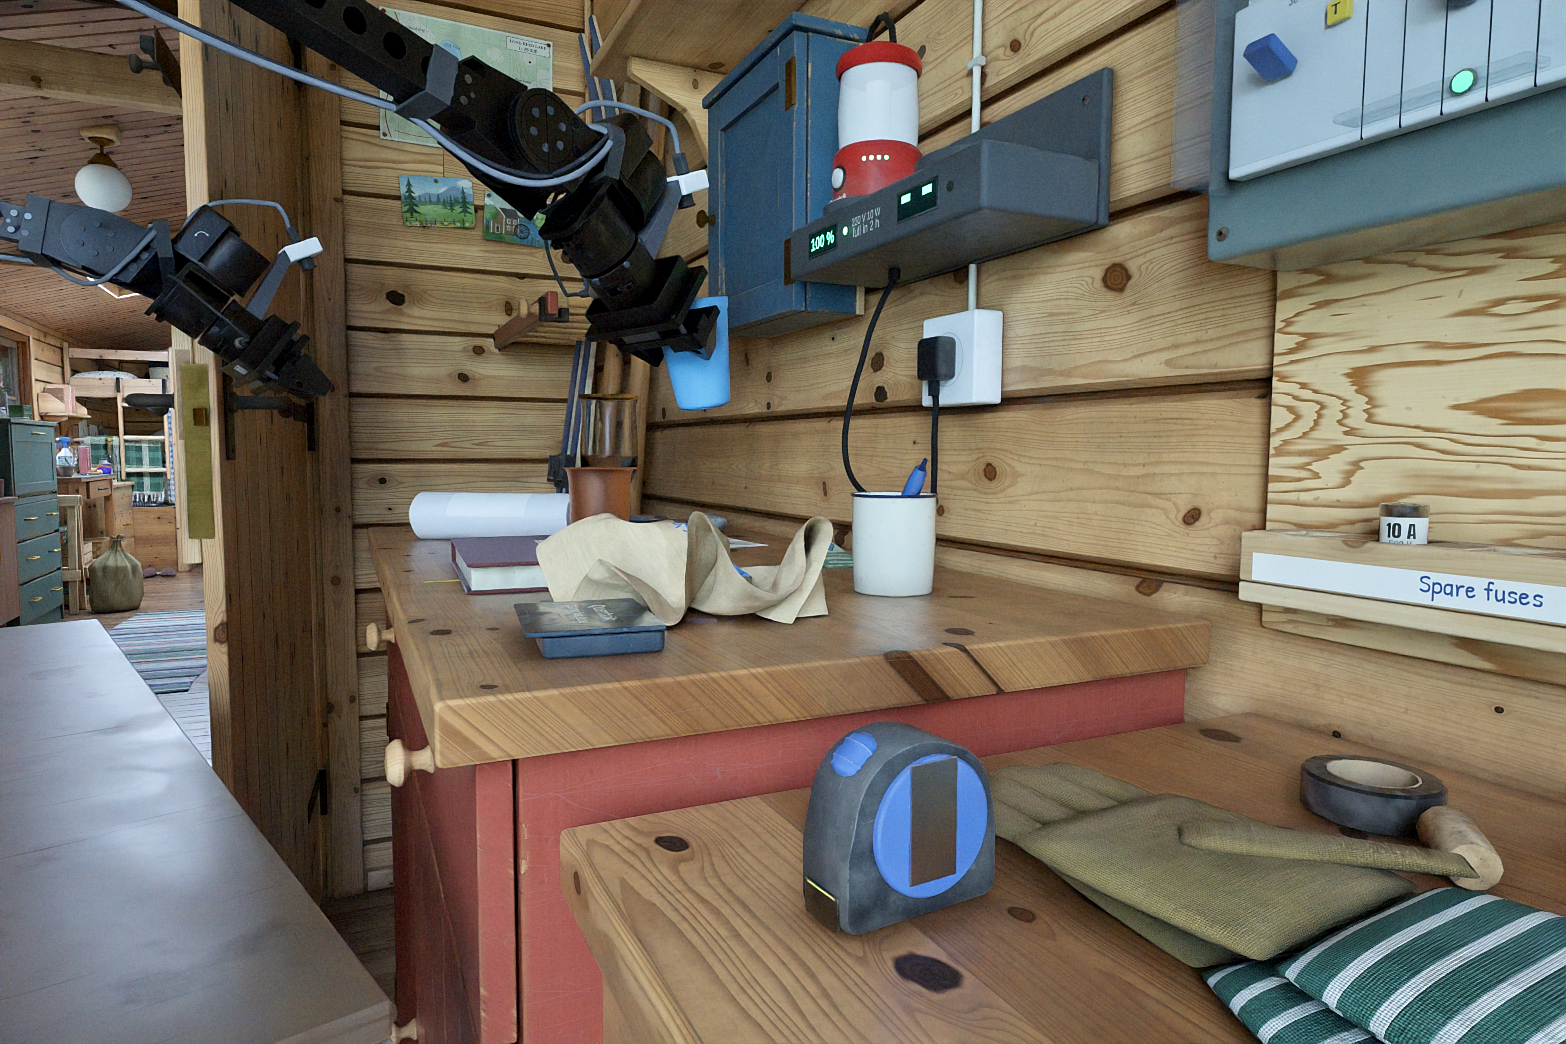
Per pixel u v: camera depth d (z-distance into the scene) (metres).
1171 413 0.677
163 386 7.119
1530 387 0.462
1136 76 0.696
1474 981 0.252
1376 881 0.320
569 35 2.100
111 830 0.526
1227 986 0.285
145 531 7.227
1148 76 0.686
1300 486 0.574
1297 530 0.558
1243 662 0.628
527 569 0.743
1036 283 0.802
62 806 0.561
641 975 0.310
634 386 1.628
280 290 1.604
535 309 1.574
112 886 0.459
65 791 0.586
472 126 0.653
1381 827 0.420
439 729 0.417
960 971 0.309
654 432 1.784
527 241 2.087
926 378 0.861
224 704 1.090
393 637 1.115
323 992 0.370
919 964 0.313
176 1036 0.342
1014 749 0.588
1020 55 0.812
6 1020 0.351
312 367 0.985
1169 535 0.682
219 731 1.090
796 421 1.240
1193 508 0.662
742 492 1.403
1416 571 0.463
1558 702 0.466
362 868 2.027
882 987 0.300
